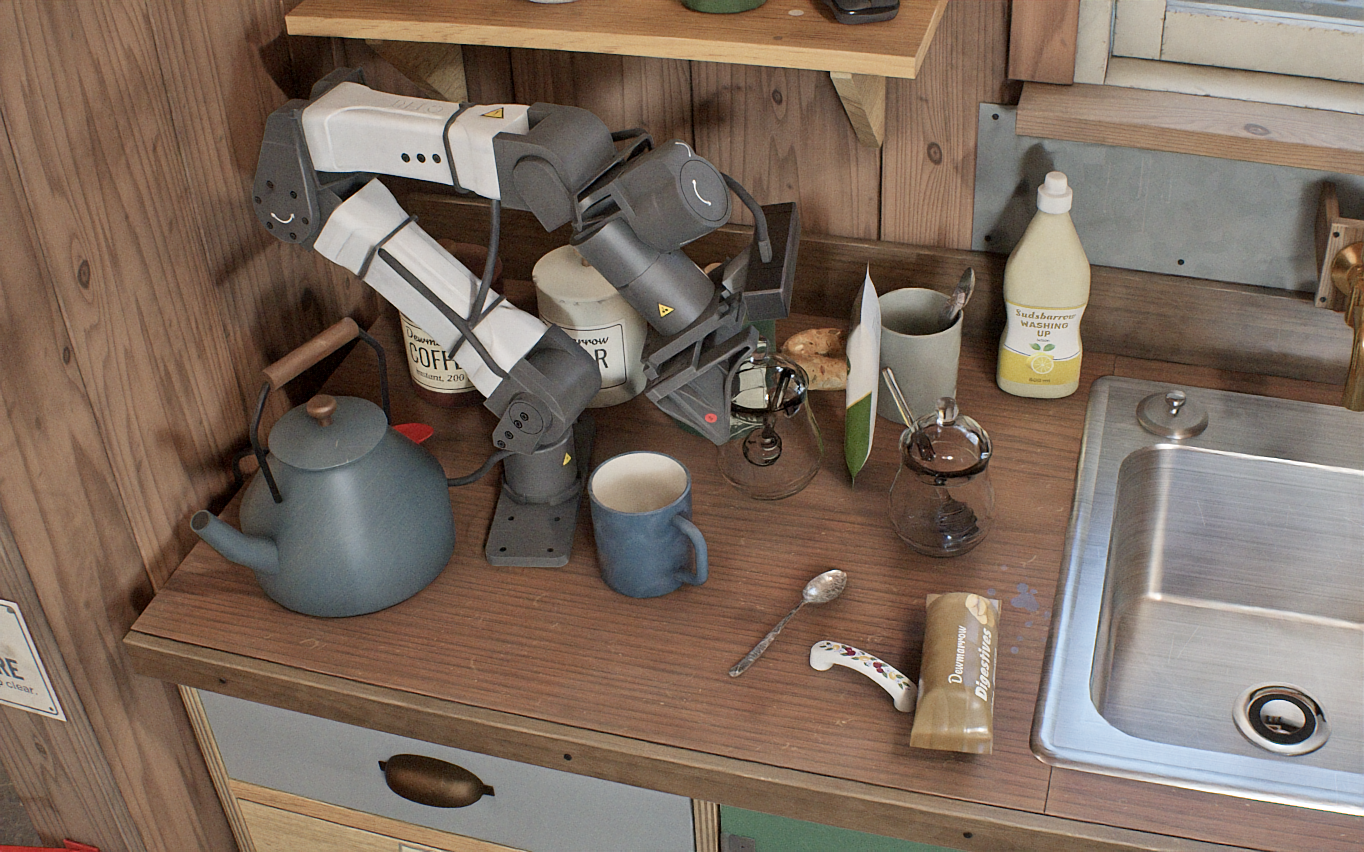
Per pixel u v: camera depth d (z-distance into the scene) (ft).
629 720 3.825
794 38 4.095
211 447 4.784
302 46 4.948
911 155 4.826
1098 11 4.373
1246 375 4.840
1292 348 4.748
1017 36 4.434
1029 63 4.472
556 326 4.305
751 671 3.938
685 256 3.925
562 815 4.205
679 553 4.117
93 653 4.311
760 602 4.139
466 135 3.807
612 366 4.787
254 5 4.637
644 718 3.828
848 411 4.341
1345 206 4.469
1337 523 4.526
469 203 5.374
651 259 3.842
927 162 4.824
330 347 3.997
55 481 4.049
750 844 4.019
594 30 4.207
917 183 4.878
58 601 4.125
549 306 4.702
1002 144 4.703
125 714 4.501
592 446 4.719
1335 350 4.704
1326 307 4.293
